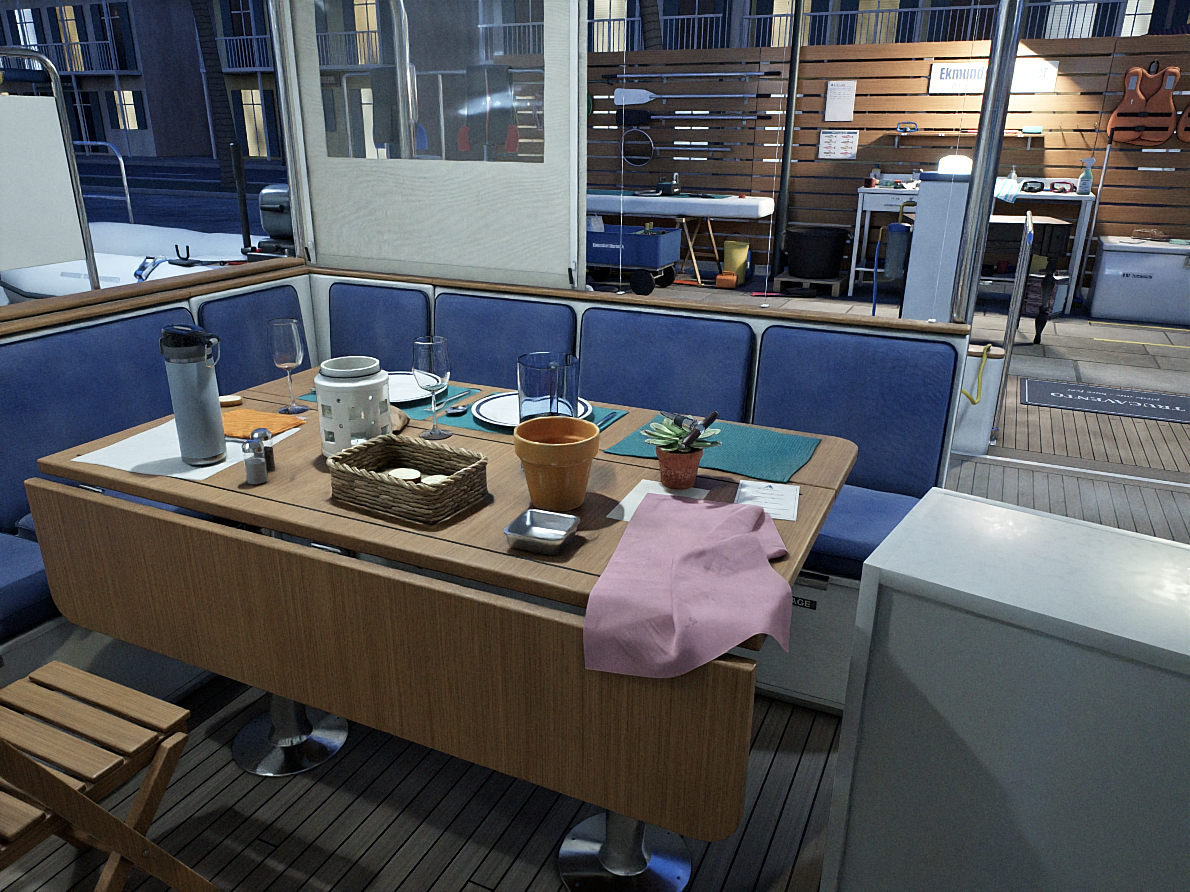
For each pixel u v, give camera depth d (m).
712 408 2.422
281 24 2.794
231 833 1.750
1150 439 4.011
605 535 1.357
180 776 1.901
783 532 1.371
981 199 2.098
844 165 7.606
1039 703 1.155
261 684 1.516
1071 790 1.163
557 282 2.599
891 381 2.206
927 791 1.293
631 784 1.224
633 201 7.699
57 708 1.417
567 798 1.847
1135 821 1.125
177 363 1.535
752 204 7.398
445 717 1.343
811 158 7.703
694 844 1.731
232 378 2.645
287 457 1.664
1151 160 6.667
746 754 1.132
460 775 1.910
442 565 1.288
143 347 2.376
